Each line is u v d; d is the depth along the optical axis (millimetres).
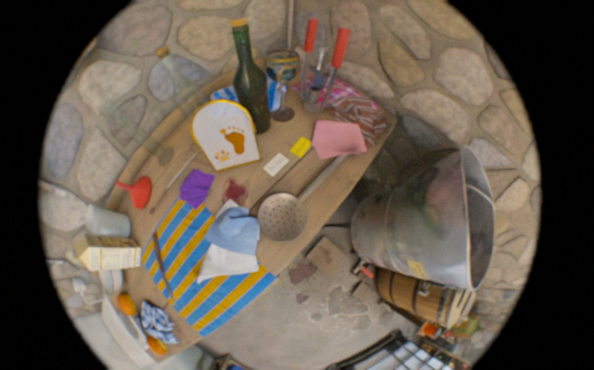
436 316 261
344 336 925
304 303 1031
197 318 253
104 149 175
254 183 351
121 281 212
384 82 364
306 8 222
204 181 342
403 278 590
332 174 364
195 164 359
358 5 124
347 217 1222
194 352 679
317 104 379
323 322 978
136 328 166
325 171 348
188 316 251
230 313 268
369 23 178
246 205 338
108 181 238
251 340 898
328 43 356
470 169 220
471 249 204
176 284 274
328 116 412
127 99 168
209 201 336
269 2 177
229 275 295
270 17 255
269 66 220
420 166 513
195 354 660
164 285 268
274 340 912
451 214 165
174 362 371
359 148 363
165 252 295
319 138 376
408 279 549
